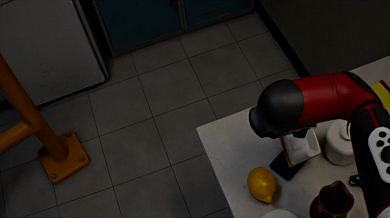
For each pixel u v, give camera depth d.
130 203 1.856
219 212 1.803
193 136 2.030
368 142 0.572
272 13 2.257
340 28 1.588
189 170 1.930
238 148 1.150
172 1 2.099
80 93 2.233
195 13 2.294
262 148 1.144
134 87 2.226
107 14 2.062
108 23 2.114
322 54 1.838
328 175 1.081
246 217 1.037
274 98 0.683
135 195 1.877
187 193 1.866
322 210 0.920
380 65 1.274
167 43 2.385
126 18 2.134
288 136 1.024
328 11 1.633
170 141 2.024
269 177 1.021
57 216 1.837
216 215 1.796
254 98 2.127
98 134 2.077
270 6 2.246
